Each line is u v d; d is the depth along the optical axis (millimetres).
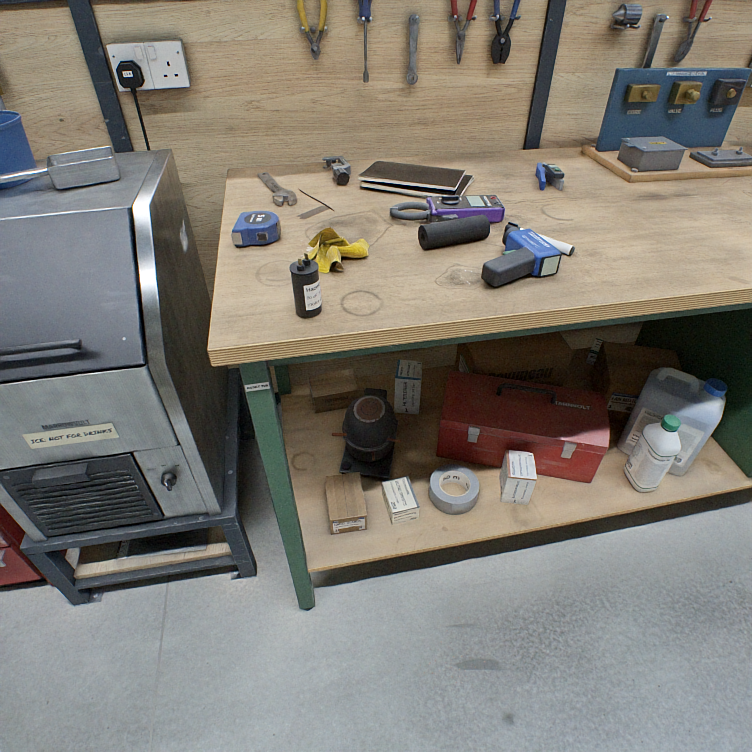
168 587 1318
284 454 860
